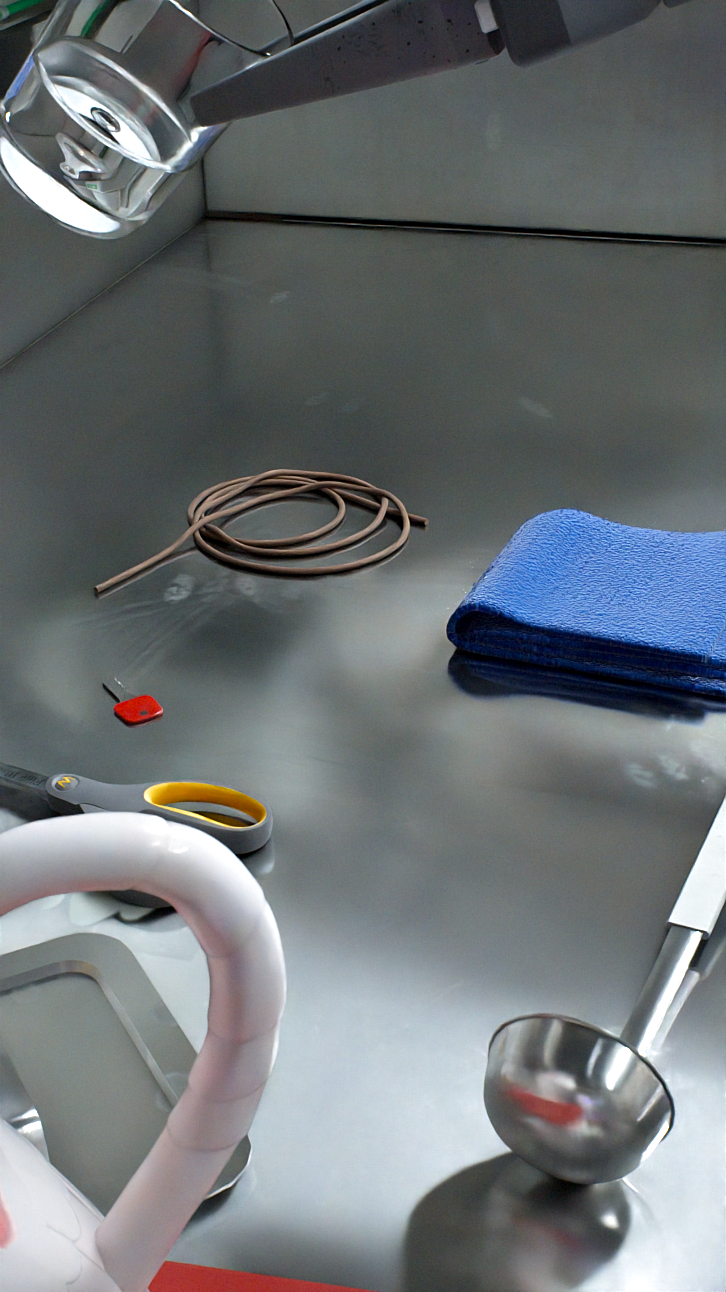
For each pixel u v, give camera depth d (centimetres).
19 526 118.1
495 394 134.9
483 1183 66.8
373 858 84.7
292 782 90.6
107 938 79.5
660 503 117.2
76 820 41.4
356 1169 67.7
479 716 95.3
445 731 94.2
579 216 167.7
